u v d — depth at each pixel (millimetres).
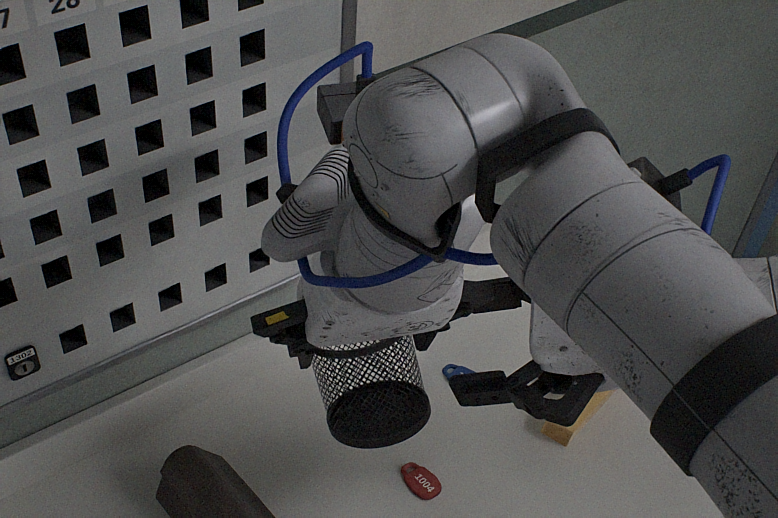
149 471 1052
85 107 754
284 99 848
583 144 455
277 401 1121
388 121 469
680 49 1250
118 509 1021
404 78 481
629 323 410
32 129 734
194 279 929
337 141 704
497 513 1039
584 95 1192
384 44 943
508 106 480
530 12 1037
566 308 433
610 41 1152
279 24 793
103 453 1064
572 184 438
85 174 778
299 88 683
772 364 375
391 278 574
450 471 1070
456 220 541
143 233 853
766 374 373
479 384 764
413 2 930
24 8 660
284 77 832
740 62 1360
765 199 1708
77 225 806
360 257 612
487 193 476
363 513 1031
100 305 879
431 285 619
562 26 1082
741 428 374
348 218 623
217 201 891
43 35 680
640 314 407
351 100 706
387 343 793
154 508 1023
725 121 1445
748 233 1762
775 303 705
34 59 688
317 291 681
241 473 1056
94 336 900
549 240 434
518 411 1128
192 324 964
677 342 396
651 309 405
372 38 929
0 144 716
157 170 817
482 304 773
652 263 412
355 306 668
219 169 857
